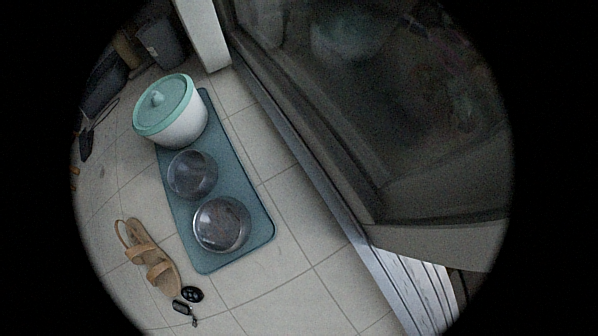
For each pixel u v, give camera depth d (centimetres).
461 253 10.6
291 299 30.2
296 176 38.8
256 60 41.0
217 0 37.0
